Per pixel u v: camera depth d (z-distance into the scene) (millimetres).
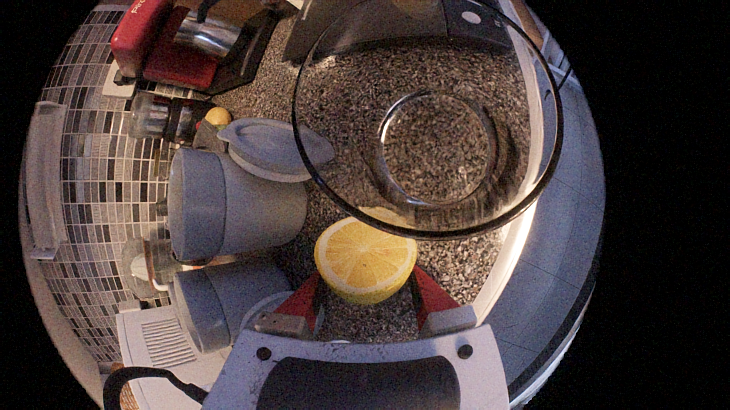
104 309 272
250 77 238
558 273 291
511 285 509
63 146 135
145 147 329
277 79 210
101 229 273
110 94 187
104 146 239
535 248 435
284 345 61
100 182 252
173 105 256
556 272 304
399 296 119
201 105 299
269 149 127
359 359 50
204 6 117
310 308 94
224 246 118
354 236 113
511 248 69
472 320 52
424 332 66
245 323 125
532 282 417
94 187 240
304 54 148
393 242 101
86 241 234
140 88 259
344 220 127
